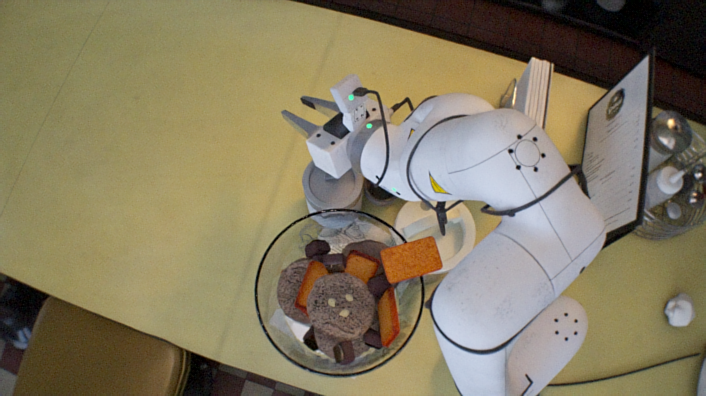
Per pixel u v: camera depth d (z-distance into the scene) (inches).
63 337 43.01
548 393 31.63
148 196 35.53
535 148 16.06
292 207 35.35
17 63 39.01
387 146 23.88
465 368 17.49
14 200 35.38
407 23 83.39
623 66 81.61
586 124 37.35
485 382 17.75
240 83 38.21
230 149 36.61
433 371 32.13
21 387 41.60
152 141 36.79
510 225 17.07
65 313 43.72
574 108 37.79
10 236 34.55
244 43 39.28
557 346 21.87
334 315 26.61
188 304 33.31
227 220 35.05
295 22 39.87
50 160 36.35
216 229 34.85
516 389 21.01
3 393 65.09
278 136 36.92
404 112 37.53
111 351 42.66
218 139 36.84
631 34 78.13
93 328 43.31
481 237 34.77
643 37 76.55
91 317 43.67
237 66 38.66
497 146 16.06
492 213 17.54
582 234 16.36
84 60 38.96
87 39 39.58
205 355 32.34
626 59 82.06
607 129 33.22
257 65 38.68
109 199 35.45
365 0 84.76
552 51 82.16
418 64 38.76
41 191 35.61
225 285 33.72
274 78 38.34
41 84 38.34
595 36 83.32
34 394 41.34
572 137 37.06
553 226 16.20
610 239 29.82
